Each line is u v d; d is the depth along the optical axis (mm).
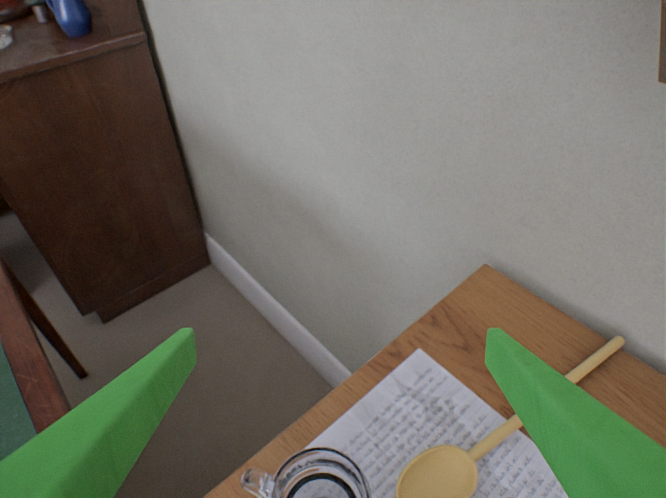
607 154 403
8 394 481
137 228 1309
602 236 444
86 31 1023
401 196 654
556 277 511
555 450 85
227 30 801
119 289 1378
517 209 508
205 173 1254
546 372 99
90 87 1027
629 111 372
